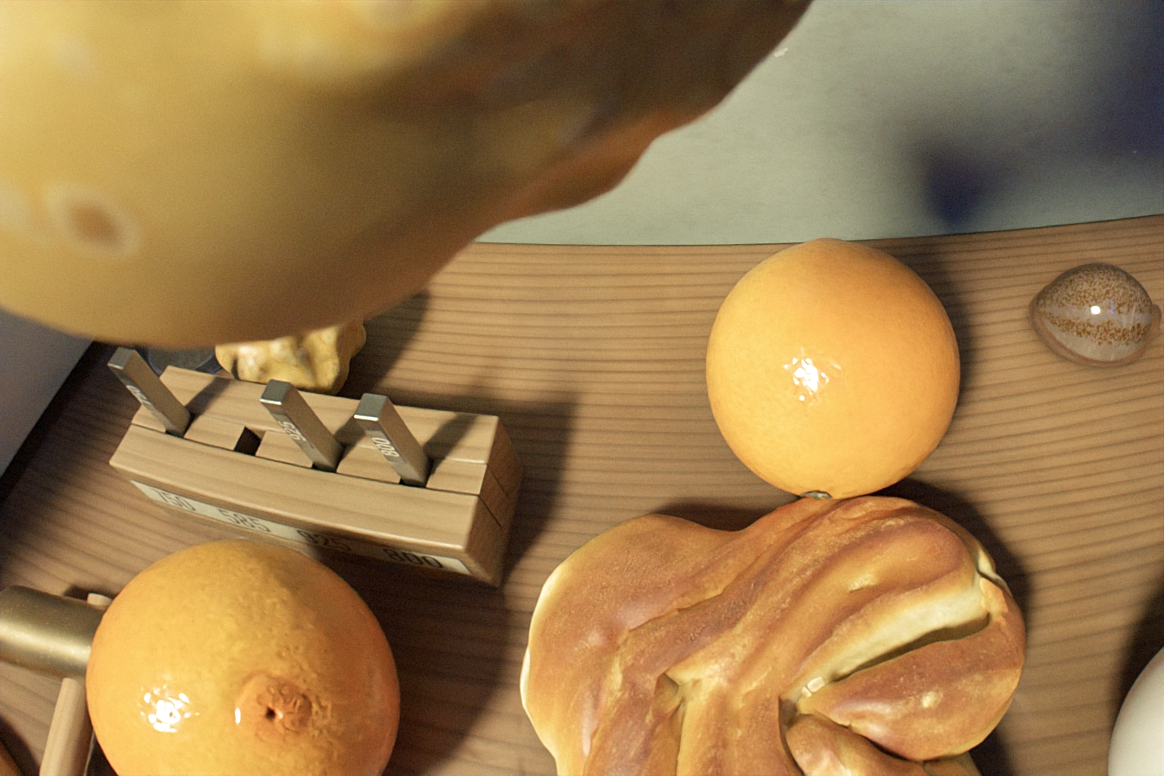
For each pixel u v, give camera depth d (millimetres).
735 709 121
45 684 125
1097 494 187
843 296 186
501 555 185
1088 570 166
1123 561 165
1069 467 198
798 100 289
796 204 319
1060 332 235
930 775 105
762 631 135
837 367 172
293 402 169
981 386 232
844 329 178
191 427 190
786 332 183
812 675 127
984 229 322
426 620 170
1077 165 300
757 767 105
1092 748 119
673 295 286
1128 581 159
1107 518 179
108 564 170
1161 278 260
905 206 316
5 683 120
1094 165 300
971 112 288
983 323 256
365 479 179
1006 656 123
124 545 178
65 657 121
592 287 293
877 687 119
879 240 303
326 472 181
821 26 271
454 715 145
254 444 195
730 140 301
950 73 278
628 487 212
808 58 279
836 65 279
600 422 235
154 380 180
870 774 101
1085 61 272
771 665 130
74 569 165
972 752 126
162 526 188
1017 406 222
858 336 177
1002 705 115
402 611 172
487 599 177
